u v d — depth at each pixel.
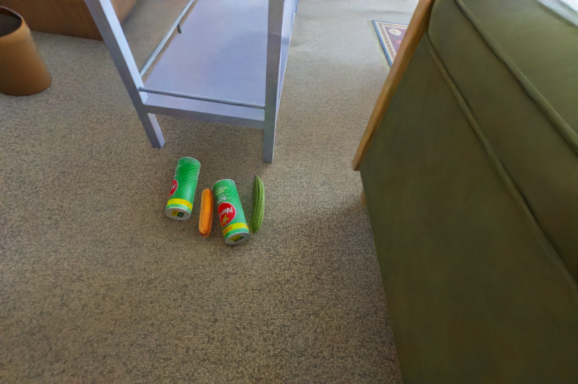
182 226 0.766
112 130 0.923
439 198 0.423
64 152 0.849
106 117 0.952
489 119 0.312
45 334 0.591
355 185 0.932
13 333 0.587
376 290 0.739
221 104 0.802
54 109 0.940
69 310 0.620
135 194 0.801
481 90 0.320
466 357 0.356
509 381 0.297
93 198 0.777
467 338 0.355
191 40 0.968
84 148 0.867
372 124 0.685
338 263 0.768
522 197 0.276
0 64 0.851
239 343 0.627
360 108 1.171
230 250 0.747
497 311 0.312
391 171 0.589
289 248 0.773
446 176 0.408
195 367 0.591
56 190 0.776
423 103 0.476
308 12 1.623
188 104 0.783
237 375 0.593
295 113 1.096
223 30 1.035
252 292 0.693
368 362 0.640
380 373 0.631
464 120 0.376
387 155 0.611
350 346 0.654
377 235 0.648
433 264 0.431
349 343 0.658
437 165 0.431
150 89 0.728
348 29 1.570
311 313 0.684
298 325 0.665
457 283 0.376
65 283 0.648
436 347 0.416
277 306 0.683
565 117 0.244
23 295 0.626
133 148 0.893
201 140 0.951
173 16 1.388
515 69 0.284
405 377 0.499
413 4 1.913
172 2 1.465
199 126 0.987
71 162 0.833
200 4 1.124
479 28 0.334
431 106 0.452
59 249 0.689
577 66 0.262
